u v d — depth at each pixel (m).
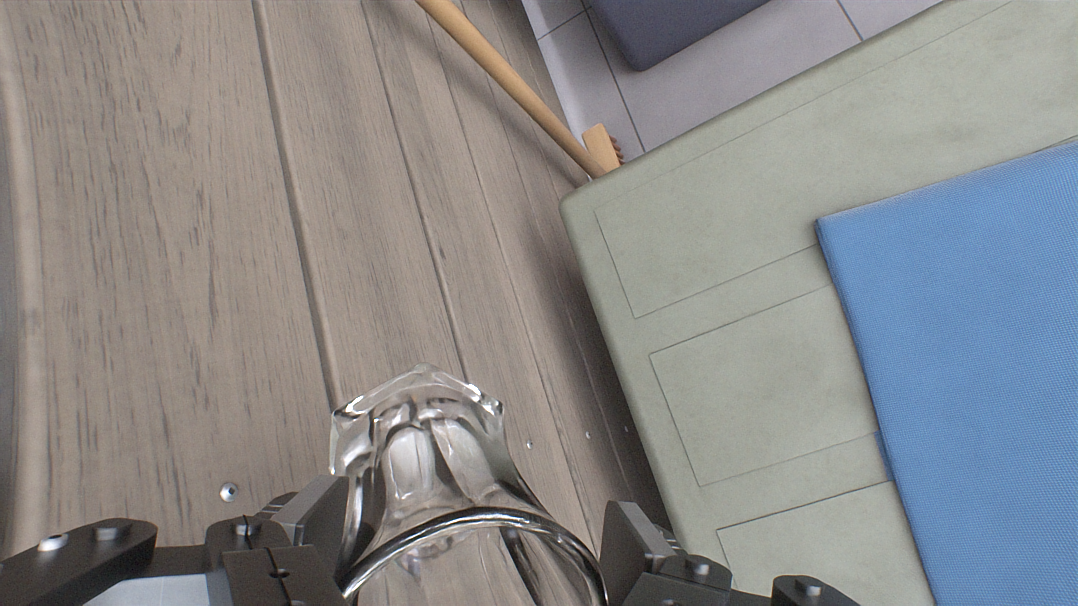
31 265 0.186
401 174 0.432
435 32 0.634
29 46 0.218
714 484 0.455
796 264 0.457
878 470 0.412
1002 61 0.420
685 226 0.496
